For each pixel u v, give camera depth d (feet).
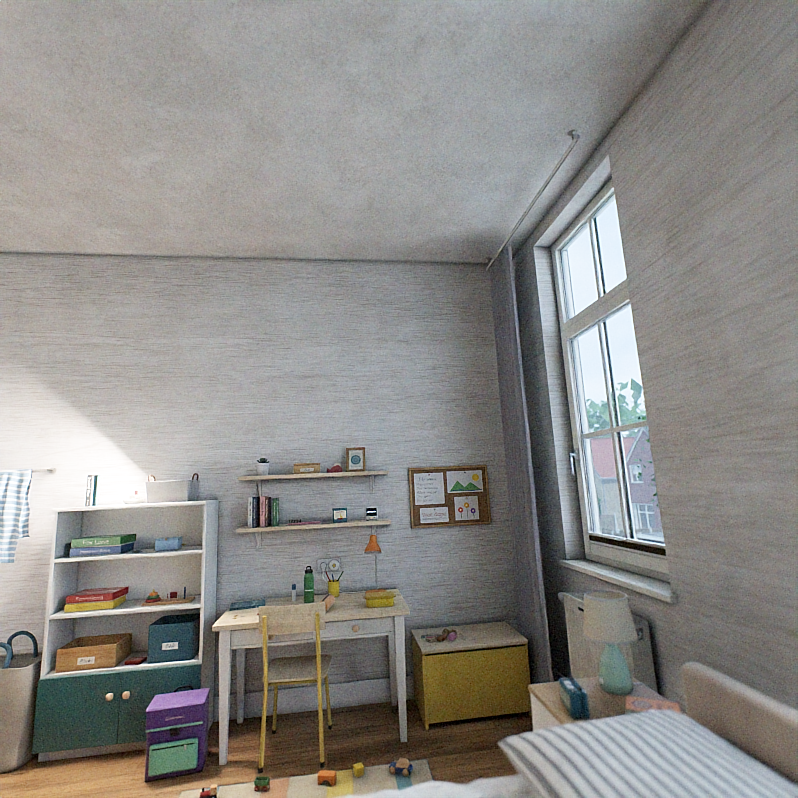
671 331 6.183
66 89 6.233
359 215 9.442
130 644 8.939
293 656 9.507
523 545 9.439
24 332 9.966
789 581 4.632
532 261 10.449
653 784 3.056
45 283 10.216
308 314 10.901
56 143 7.168
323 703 9.369
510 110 6.934
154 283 10.543
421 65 6.120
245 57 5.892
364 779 7.035
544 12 5.498
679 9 5.536
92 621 9.040
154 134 7.079
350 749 7.887
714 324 5.481
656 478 6.533
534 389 10.483
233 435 10.159
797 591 4.553
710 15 5.447
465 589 10.222
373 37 5.707
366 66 6.097
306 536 9.975
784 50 4.571
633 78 6.473
